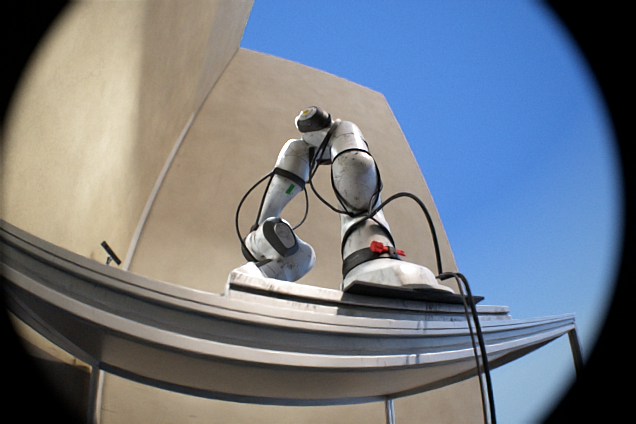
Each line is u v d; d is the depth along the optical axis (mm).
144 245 1844
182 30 1444
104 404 1028
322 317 304
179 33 1416
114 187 1220
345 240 594
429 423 1632
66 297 195
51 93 491
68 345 635
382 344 322
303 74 4896
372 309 363
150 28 988
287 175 839
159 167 2069
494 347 394
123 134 1168
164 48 1289
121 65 881
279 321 282
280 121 3515
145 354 493
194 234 2077
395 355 328
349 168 606
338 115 4215
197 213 2208
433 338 358
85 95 694
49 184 612
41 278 194
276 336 280
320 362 278
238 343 266
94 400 808
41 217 588
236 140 2968
